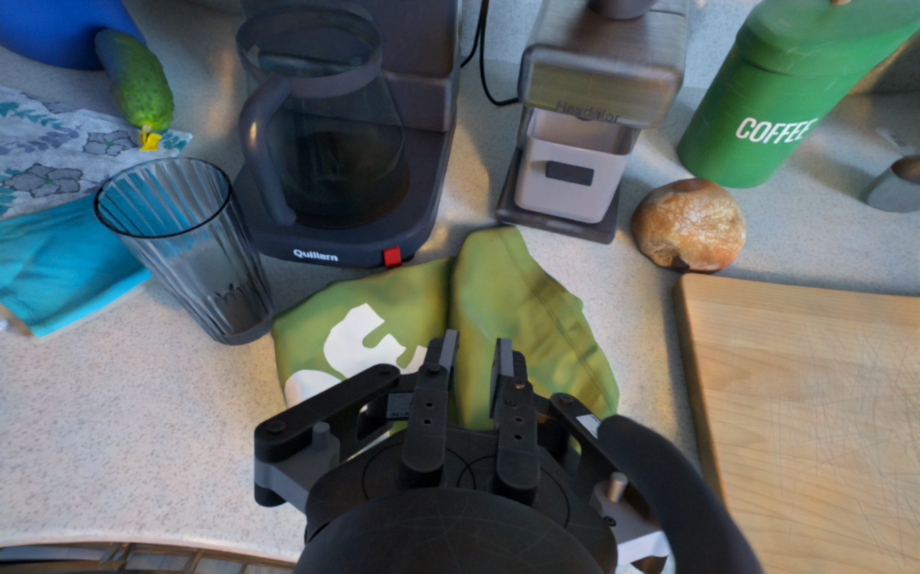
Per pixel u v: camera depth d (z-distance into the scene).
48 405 0.358
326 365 0.350
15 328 0.392
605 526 0.129
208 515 0.319
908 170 0.531
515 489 0.125
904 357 0.395
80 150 0.503
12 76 0.559
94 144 0.510
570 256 0.467
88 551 0.966
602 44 0.356
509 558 0.085
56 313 0.388
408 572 0.081
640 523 0.140
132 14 0.657
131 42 0.543
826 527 0.319
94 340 0.388
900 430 0.360
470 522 0.090
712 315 0.408
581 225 0.462
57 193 0.468
